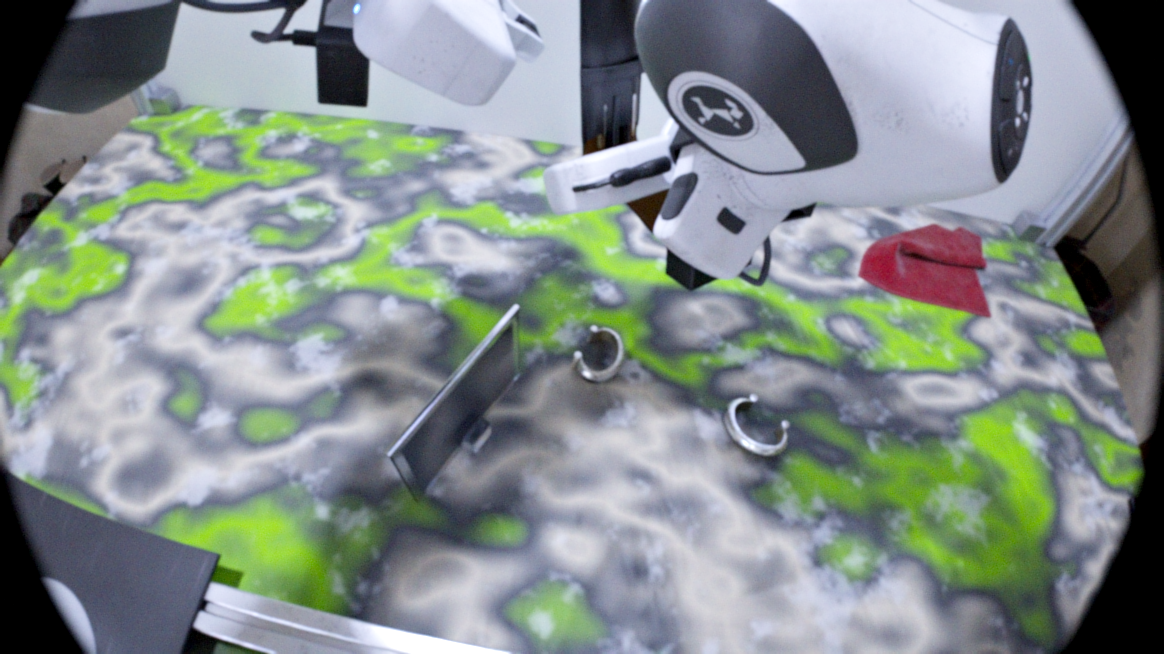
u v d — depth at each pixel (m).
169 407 0.525
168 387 0.539
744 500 0.514
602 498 0.506
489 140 0.854
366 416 0.540
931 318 0.685
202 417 0.522
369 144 0.827
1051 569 0.476
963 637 0.437
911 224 0.807
